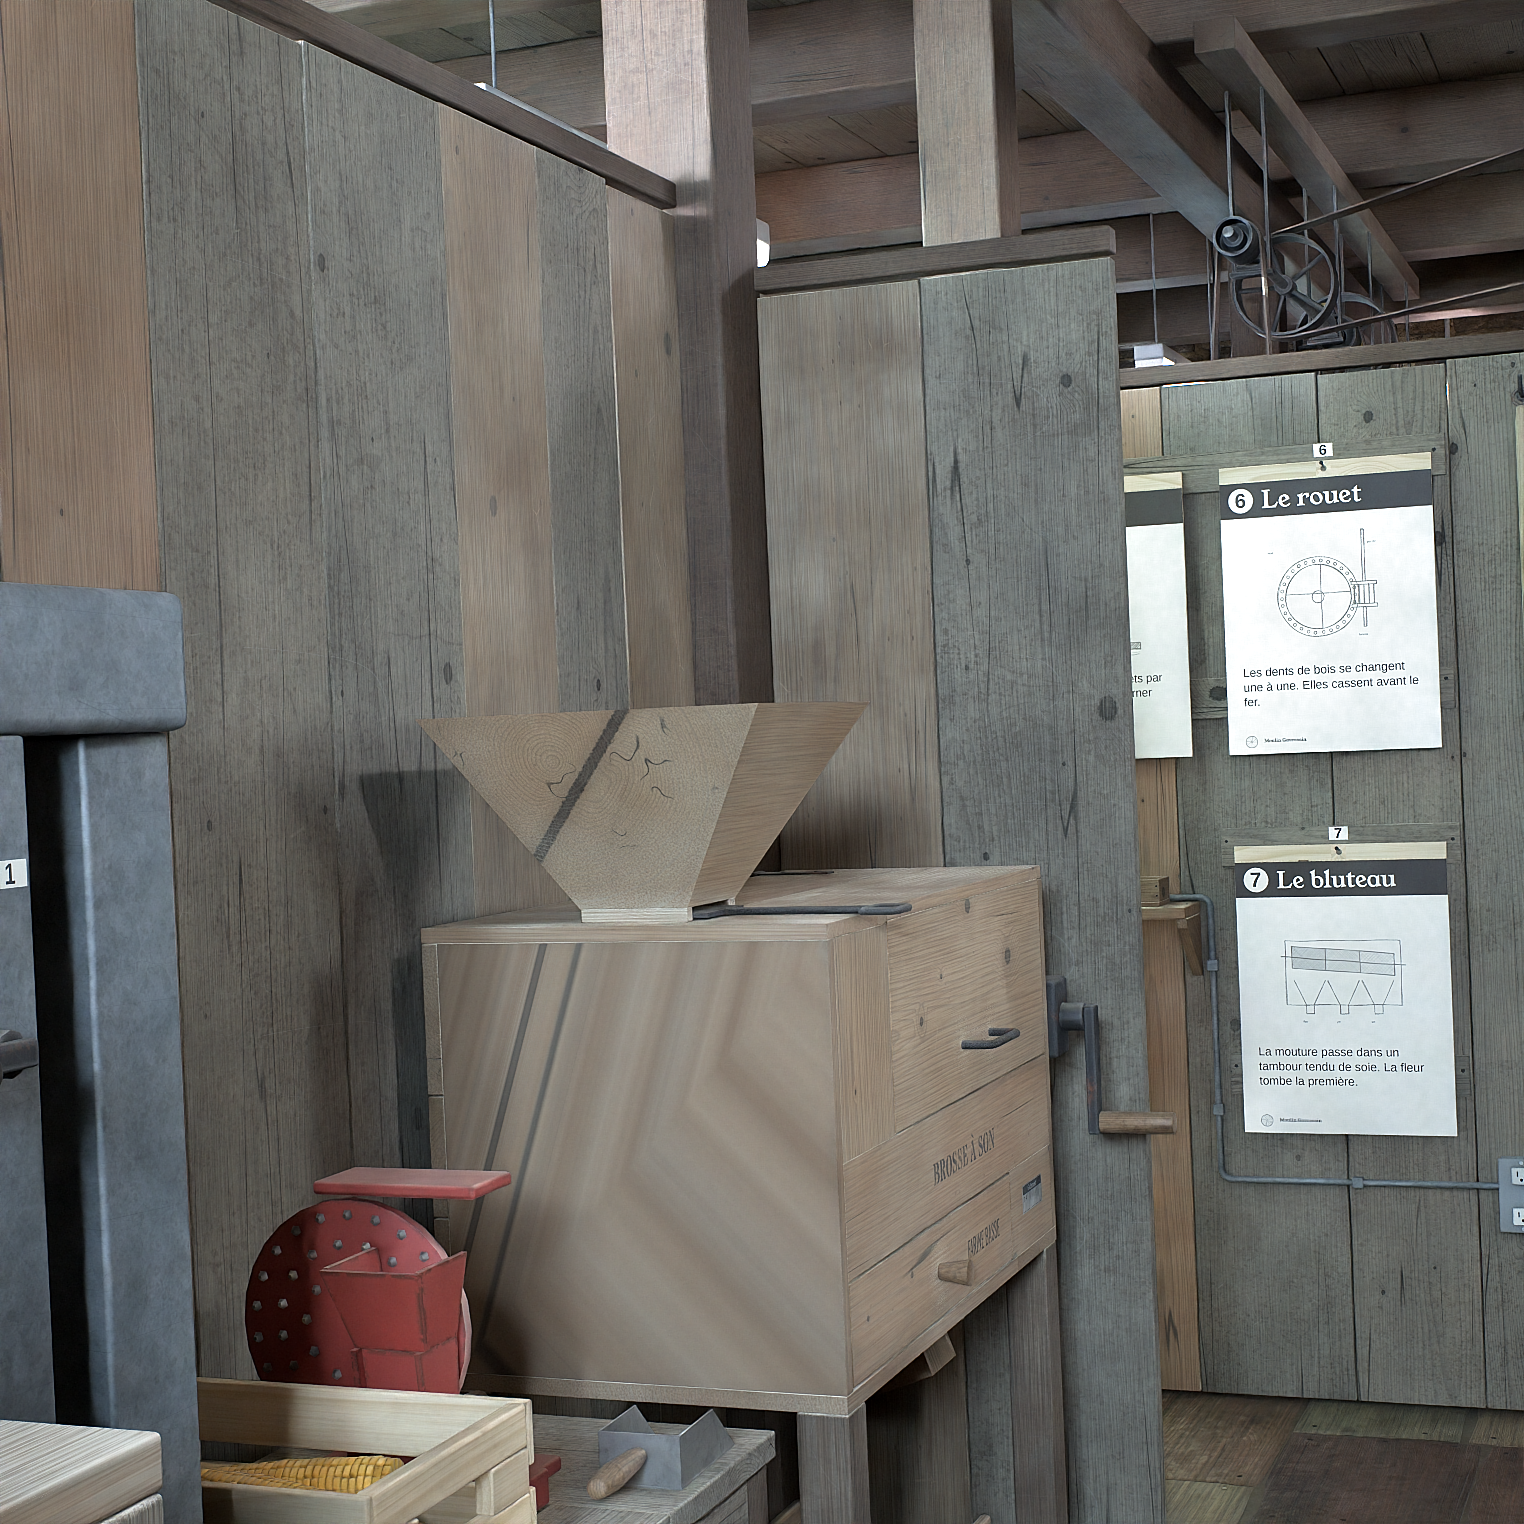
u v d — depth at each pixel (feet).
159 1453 3.926
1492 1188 14.249
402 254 8.518
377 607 8.271
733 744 7.575
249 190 7.636
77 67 6.838
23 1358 4.570
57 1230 4.965
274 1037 7.598
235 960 7.413
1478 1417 14.280
